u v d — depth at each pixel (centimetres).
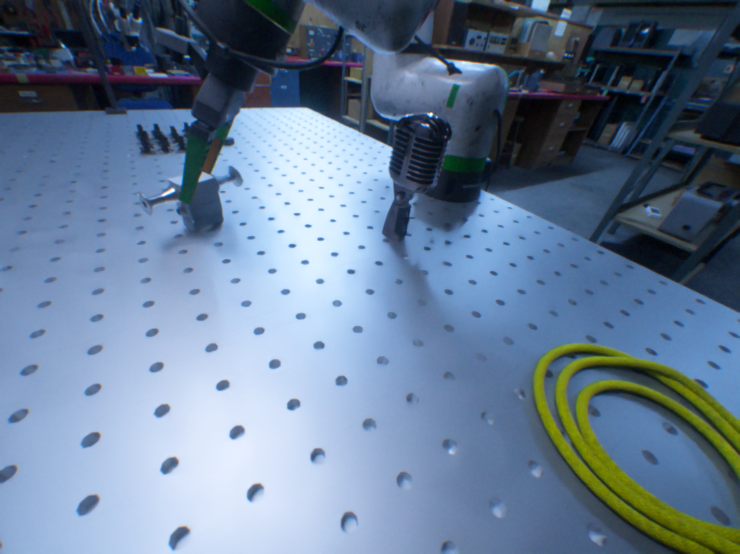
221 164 73.5
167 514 20.2
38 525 19.1
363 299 39.1
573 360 34.0
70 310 33.3
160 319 33.5
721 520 23.2
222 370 29.2
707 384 32.8
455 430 26.5
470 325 37.0
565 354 35.6
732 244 257.0
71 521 19.4
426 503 22.0
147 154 74.1
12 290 34.9
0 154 67.1
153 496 20.9
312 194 63.9
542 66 378.6
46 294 34.9
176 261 41.9
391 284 42.0
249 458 23.3
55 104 174.0
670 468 25.4
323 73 464.2
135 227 47.9
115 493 20.8
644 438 27.3
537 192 316.0
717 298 189.3
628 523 22.0
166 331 32.2
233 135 94.8
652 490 23.9
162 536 19.3
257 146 87.7
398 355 32.4
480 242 53.8
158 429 24.4
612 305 42.6
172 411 25.6
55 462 21.9
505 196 298.2
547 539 20.9
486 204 68.0
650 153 126.8
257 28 32.5
